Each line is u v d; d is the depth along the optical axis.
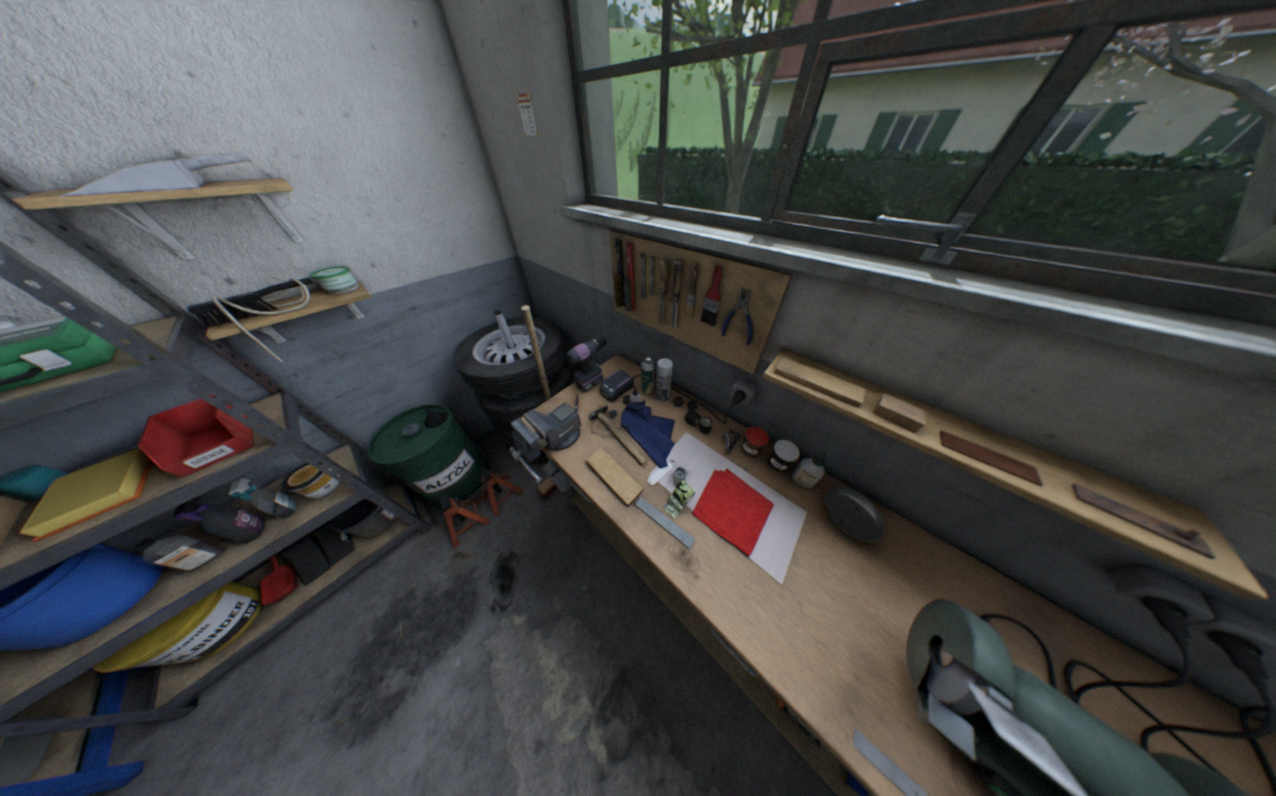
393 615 1.279
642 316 1.129
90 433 0.864
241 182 0.818
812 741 0.923
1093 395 0.466
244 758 0.981
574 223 1.151
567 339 1.788
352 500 1.185
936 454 0.539
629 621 1.266
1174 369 0.404
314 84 0.901
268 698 1.087
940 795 0.460
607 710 1.069
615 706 1.076
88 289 0.769
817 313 0.690
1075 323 0.422
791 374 0.683
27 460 0.807
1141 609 0.563
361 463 1.318
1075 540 0.577
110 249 0.769
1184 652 0.456
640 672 1.145
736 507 0.814
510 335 1.466
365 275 1.188
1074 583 0.617
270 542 1.043
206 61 0.761
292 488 1.085
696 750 0.998
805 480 0.850
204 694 1.094
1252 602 0.463
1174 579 0.505
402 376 1.465
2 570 0.655
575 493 1.573
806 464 0.827
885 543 0.750
